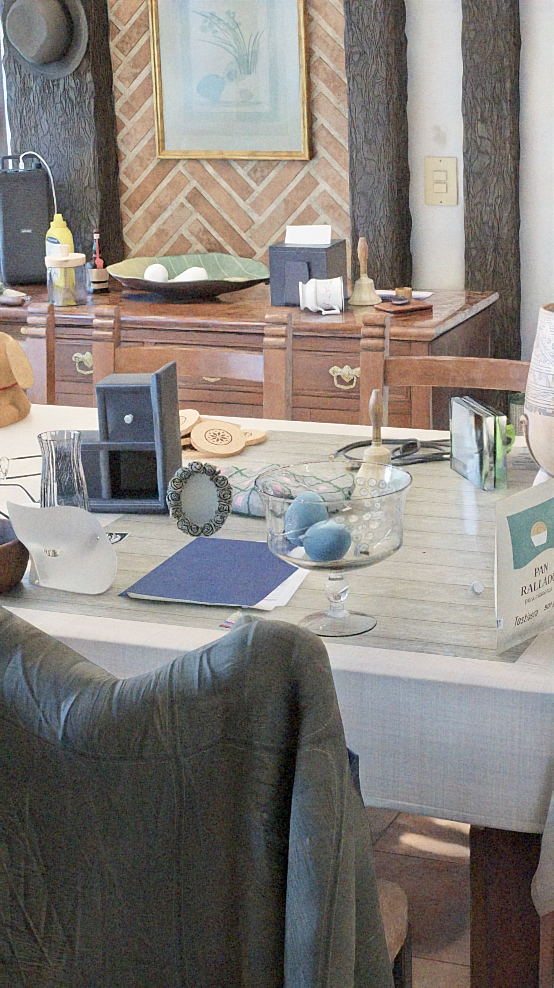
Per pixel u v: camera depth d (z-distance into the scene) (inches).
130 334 187.62
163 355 156.86
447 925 133.40
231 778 81.78
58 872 86.34
